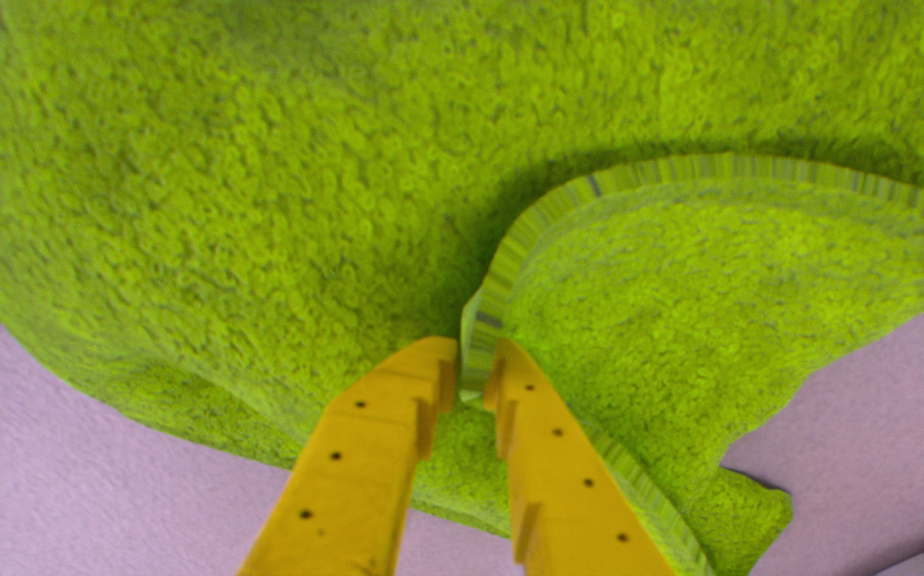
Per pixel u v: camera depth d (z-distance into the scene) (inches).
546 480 3.15
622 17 3.20
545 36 3.18
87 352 4.28
